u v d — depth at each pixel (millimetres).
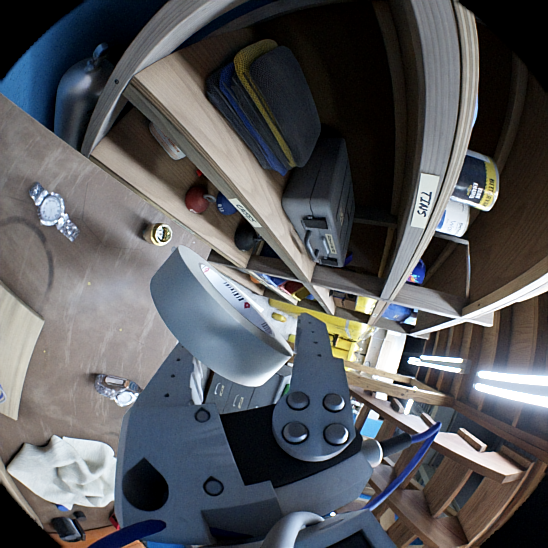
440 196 177
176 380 60
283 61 209
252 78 187
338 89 365
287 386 1397
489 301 330
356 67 267
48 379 113
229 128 287
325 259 709
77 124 225
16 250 76
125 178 414
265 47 181
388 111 363
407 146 404
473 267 504
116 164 372
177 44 102
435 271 1021
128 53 68
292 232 601
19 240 78
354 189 784
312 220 493
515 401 273
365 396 1162
